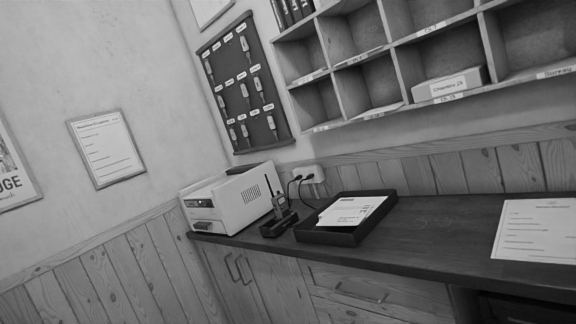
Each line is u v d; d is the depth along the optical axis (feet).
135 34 5.138
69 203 4.255
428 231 2.795
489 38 2.207
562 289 1.742
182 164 5.454
